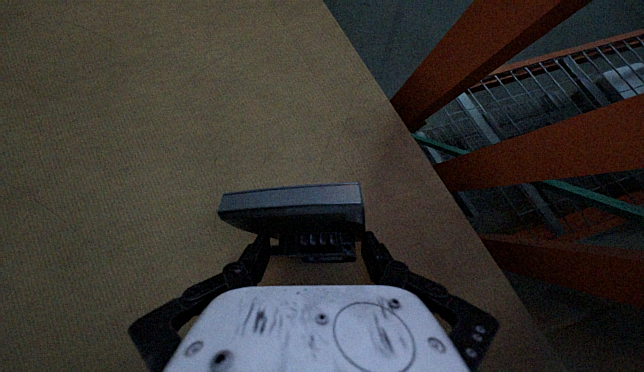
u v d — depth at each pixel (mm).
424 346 65
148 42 290
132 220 243
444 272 242
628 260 163
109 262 233
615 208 277
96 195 247
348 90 280
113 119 266
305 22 299
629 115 131
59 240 236
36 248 233
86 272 230
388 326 72
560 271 215
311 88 286
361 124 273
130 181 252
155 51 288
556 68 602
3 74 273
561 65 567
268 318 75
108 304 225
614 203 281
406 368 58
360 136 272
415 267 245
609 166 149
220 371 57
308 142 270
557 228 467
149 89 276
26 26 288
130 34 292
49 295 224
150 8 302
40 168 251
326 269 240
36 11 293
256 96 280
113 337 219
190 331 72
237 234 244
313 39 295
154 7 302
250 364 59
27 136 258
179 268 235
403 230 253
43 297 224
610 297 186
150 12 300
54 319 220
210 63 288
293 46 298
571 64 557
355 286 94
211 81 282
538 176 192
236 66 288
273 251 137
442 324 234
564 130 161
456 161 269
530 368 221
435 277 243
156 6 303
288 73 289
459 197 866
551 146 173
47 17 292
